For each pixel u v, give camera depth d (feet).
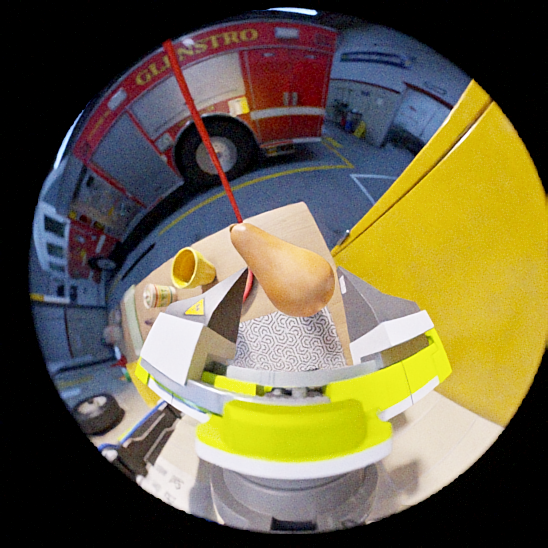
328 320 0.899
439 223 0.259
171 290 0.863
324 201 4.547
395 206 0.469
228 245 1.021
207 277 0.832
